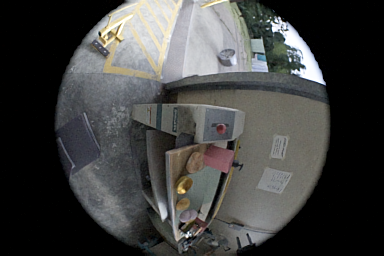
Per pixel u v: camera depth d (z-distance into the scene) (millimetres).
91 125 590
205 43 1771
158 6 669
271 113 596
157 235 1313
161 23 877
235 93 782
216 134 403
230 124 428
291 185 415
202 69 1828
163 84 1216
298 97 419
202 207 588
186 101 1149
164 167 635
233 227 690
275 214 429
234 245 608
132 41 710
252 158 704
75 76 330
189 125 407
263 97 629
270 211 486
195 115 385
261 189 616
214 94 914
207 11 1588
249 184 701
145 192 1039
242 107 753
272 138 595
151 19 735
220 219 872
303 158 381
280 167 528
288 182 446
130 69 823
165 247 1037
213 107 381
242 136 765
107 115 728
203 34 1659
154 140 562
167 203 692
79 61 305
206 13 1576
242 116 575
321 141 249
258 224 521
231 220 768
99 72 554
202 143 410
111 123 774
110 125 767
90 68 453
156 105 571
